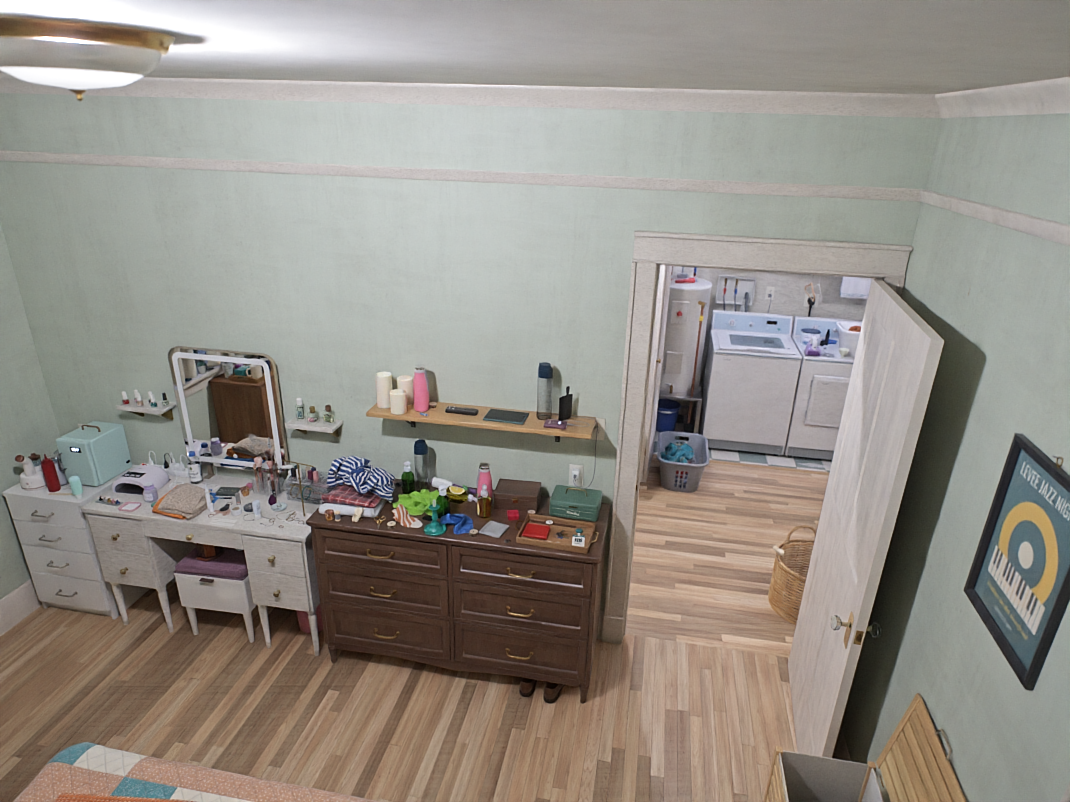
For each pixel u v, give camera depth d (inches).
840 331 215.23
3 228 132.87
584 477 130.83
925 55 49.42
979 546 74.02
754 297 238.35
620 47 50.26
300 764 114.47
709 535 182.59
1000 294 76.21
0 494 137.87
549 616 121.16
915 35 39.73
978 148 85.26
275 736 119.49
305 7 36.37
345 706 126.03
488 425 120.93
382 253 120.90
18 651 136.47
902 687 92.52
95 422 143.57
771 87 90.61
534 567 117.86
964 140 89.61
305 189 118.96
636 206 110.13
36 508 136.18
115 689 128.21
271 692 128.59
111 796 79.81
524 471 132.71
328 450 139.09
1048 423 64.71
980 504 76.14
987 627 70.78
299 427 132.32
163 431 144.83
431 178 113.82
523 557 117.24
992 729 69.28
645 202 109.65
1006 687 67.49
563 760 116.64
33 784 84.36
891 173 101.80
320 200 119.23
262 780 86.29
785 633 147.78
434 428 132.65
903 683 92.32
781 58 54.41
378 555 123.00
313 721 122.69
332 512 121.85
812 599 122.74
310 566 129.29
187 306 132.14
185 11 39.10
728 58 55.65
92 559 138.86
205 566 134.97
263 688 129.44
